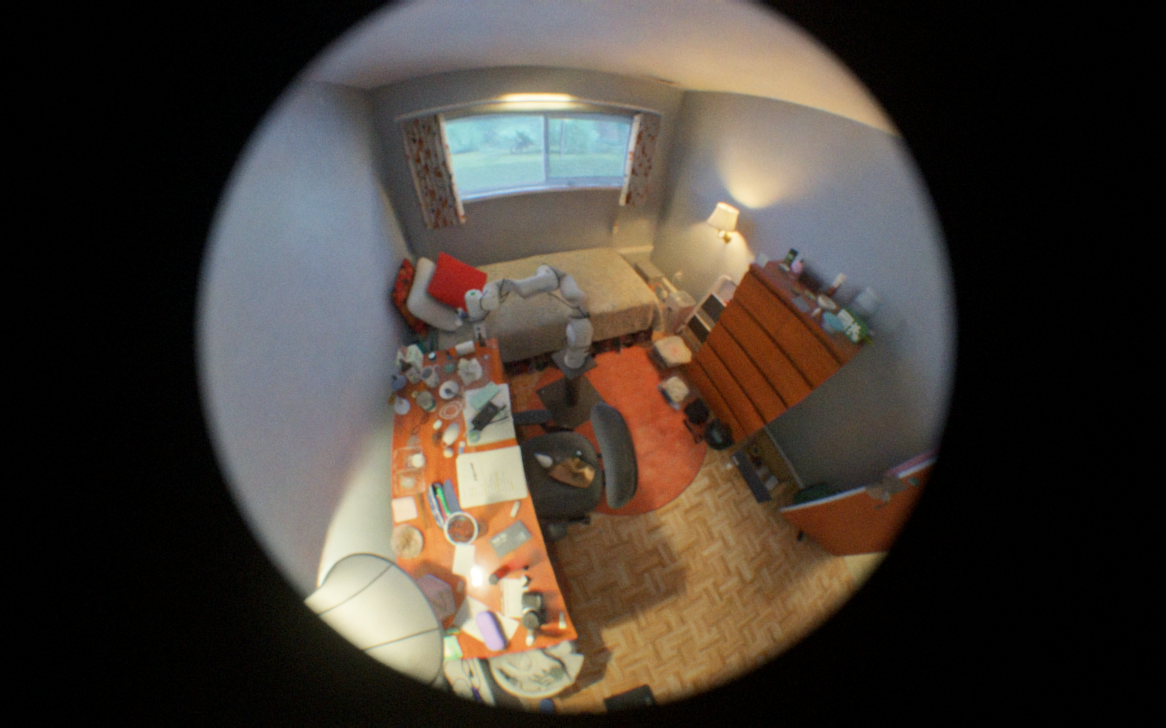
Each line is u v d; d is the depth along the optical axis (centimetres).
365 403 91.8
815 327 91.4
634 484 80.5
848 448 101.0
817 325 90.3
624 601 97.8
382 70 68.8
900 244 59.8
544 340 192.8
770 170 123.4
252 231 35.1
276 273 47.3
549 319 185.4
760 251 155.5
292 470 39.9
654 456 164.5
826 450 118.3
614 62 108.9
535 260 238.8
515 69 120.6
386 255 140.6
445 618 47.3
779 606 77.4
